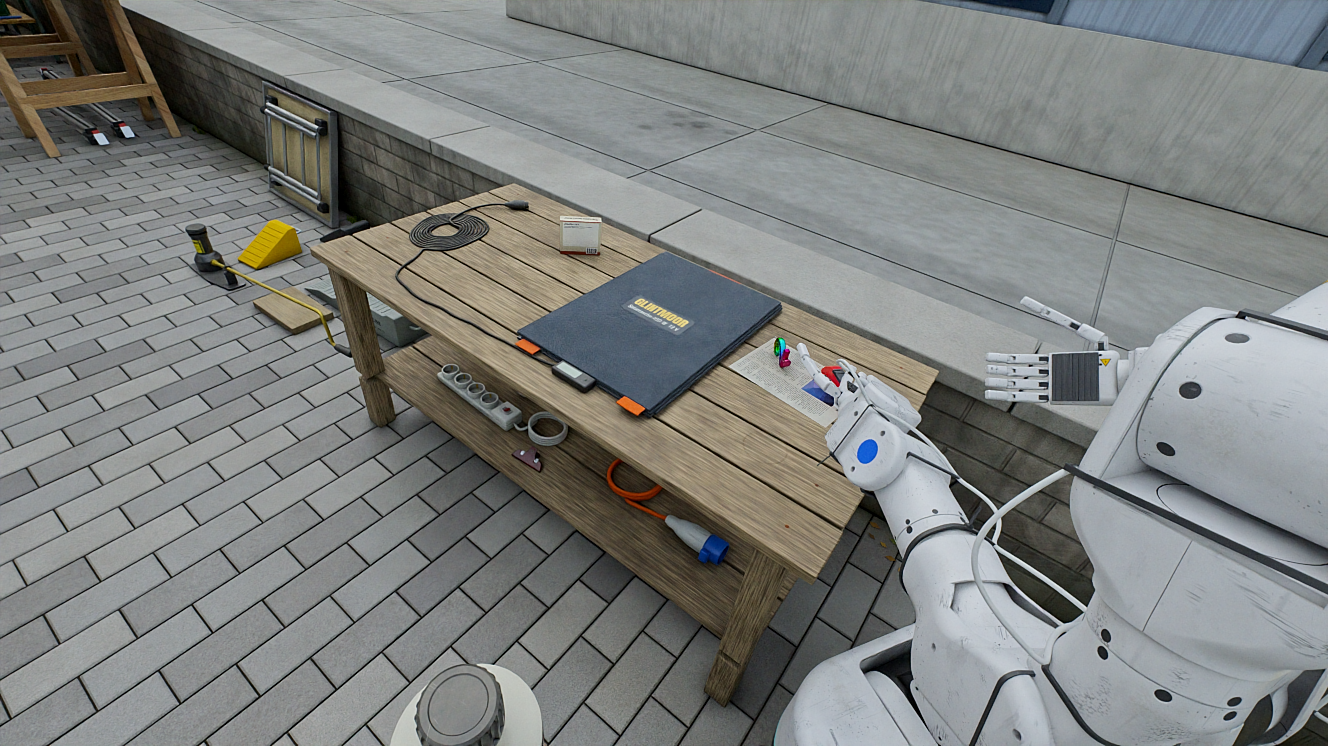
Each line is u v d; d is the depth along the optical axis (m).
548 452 1.479
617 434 1.035
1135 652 0.346
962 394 1.352
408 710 0.274
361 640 1.257
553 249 1.546
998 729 0.419
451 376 1.619
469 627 1.306
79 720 1.094
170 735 1.089
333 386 1.859
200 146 3.238
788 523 0.920
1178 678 0.331
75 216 2.517
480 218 1.633
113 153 3.054
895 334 1.397
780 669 1.300
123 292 2.133
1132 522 0.341
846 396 0.845
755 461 1.018
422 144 2.152
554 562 1.451
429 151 2.146
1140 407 0.346
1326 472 0.279
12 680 1.133
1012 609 0.517
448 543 1.463
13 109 2.983
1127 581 0.345
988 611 0.511
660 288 1.406
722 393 1.153
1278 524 0.313
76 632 1.215
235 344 1.971
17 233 2.367
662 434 1.047
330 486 1.560
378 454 1.670
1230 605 0.302
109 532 1.394
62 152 3.002
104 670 1.163
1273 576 0.290
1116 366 0.834
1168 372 0.338
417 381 1.636
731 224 1.797
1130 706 0.352
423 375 1.658
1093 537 0.361
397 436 1.722
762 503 0.946
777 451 1.042
